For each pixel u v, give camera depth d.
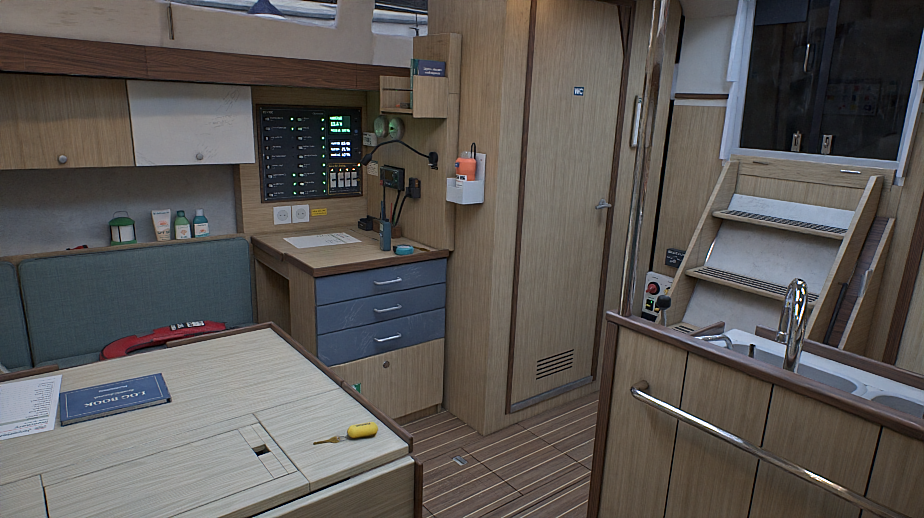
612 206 2.840
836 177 2.434
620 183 2.847
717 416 1.036
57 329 2.291
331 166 2.909
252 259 2.785
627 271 1.139
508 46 2.239
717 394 1.030
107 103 2.112
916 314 2.287
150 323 2.490
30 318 2.233
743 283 2.485
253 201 2.724
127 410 1.382
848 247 2.246
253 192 2.715
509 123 2.330
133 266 2.401
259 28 2.233
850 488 0.883
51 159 2.051
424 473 2.383
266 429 1.331
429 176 2.615
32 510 1.054
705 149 2.861
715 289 2.686
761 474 0.988
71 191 2.371
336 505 1.176
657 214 5.052
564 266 2.739
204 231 2.641
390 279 2.467
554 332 2.806
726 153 2.773
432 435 2.653
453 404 2.821
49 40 1.830
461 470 2.412
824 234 2.336
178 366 1.615
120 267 2.373
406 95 2.606
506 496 2.265
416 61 2.361
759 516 1.001
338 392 1.506
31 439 1.262
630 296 1.151
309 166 2.840
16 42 1.778
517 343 2.662
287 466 1.201
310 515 1.143
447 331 2.778
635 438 1.184
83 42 1.888
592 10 2.469
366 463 1.231
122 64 1.972
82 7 1.857
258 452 1.364
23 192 2.279
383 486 1.241
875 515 0.813
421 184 2.673
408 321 2.577
